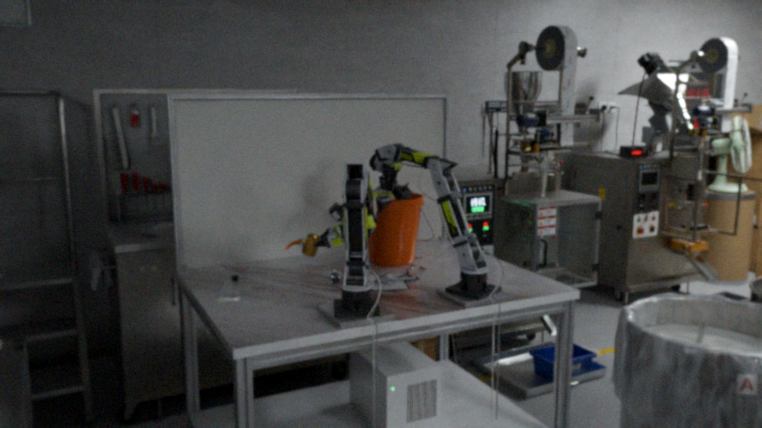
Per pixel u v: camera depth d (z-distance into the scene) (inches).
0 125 138.14
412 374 98.61
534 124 130.31
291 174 110.53
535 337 161.36
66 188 128.79
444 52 181.88
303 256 113.25
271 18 159.33
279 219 110.86
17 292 144.42
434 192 123.28
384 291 93.78
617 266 187.55
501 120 193.94
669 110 189.48
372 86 173.88
